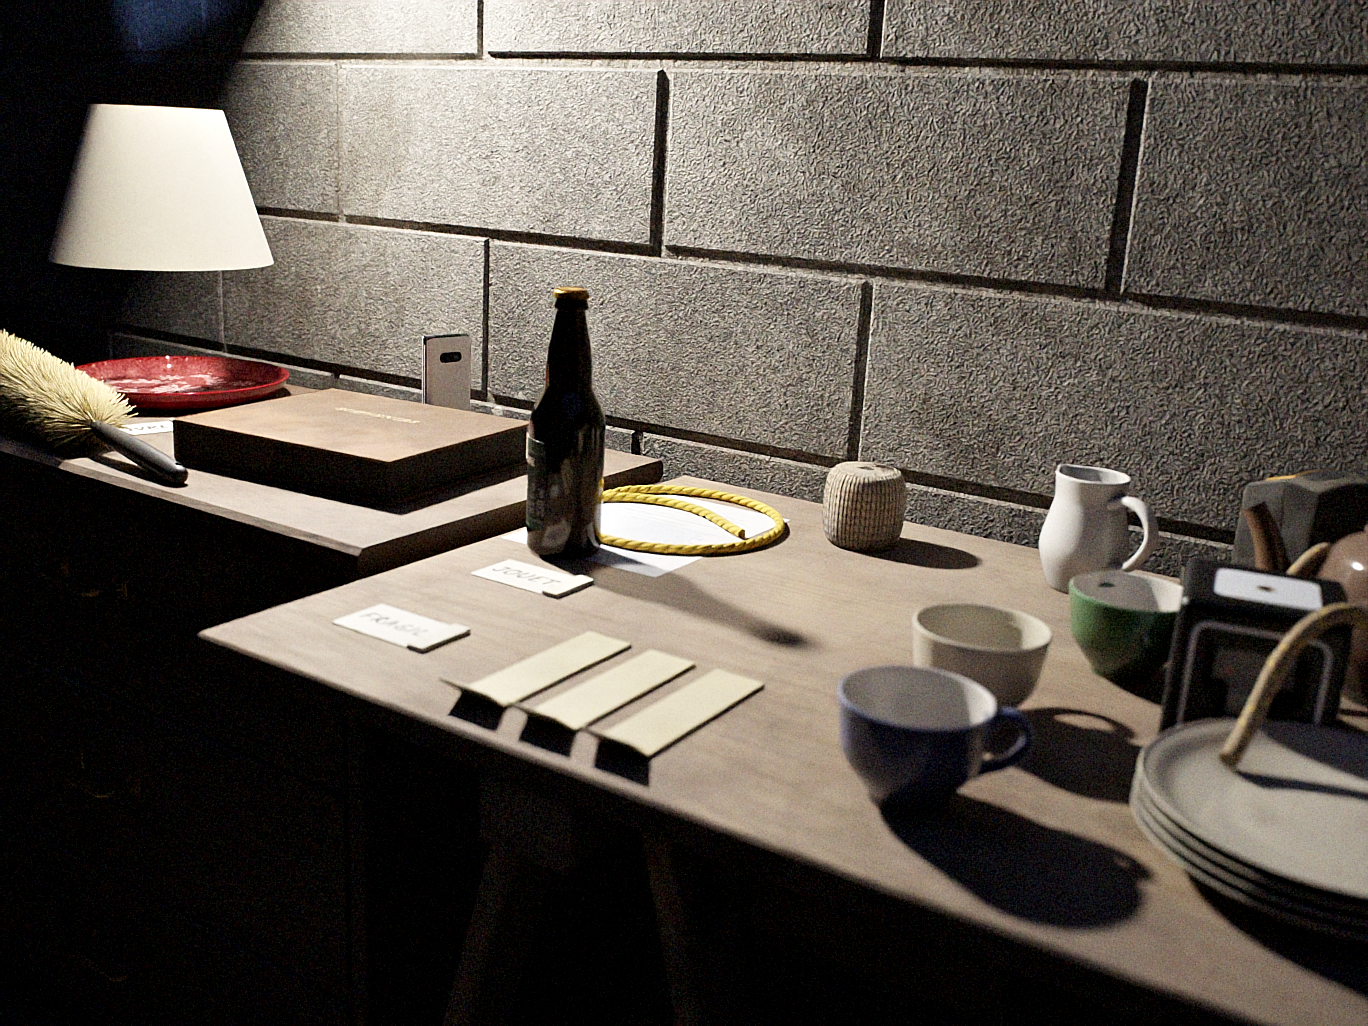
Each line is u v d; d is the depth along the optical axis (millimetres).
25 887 1509
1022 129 1181
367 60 1606
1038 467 1235
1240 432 1128
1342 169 1046
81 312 2029
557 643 928
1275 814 680
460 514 1170
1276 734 756
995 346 1235
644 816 715
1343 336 1069
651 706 826
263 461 1249
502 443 1329
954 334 1255
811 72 1285
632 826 721
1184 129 1106
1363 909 579
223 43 1734
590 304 1485
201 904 1309
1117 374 1177
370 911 1175
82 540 1299
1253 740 752
